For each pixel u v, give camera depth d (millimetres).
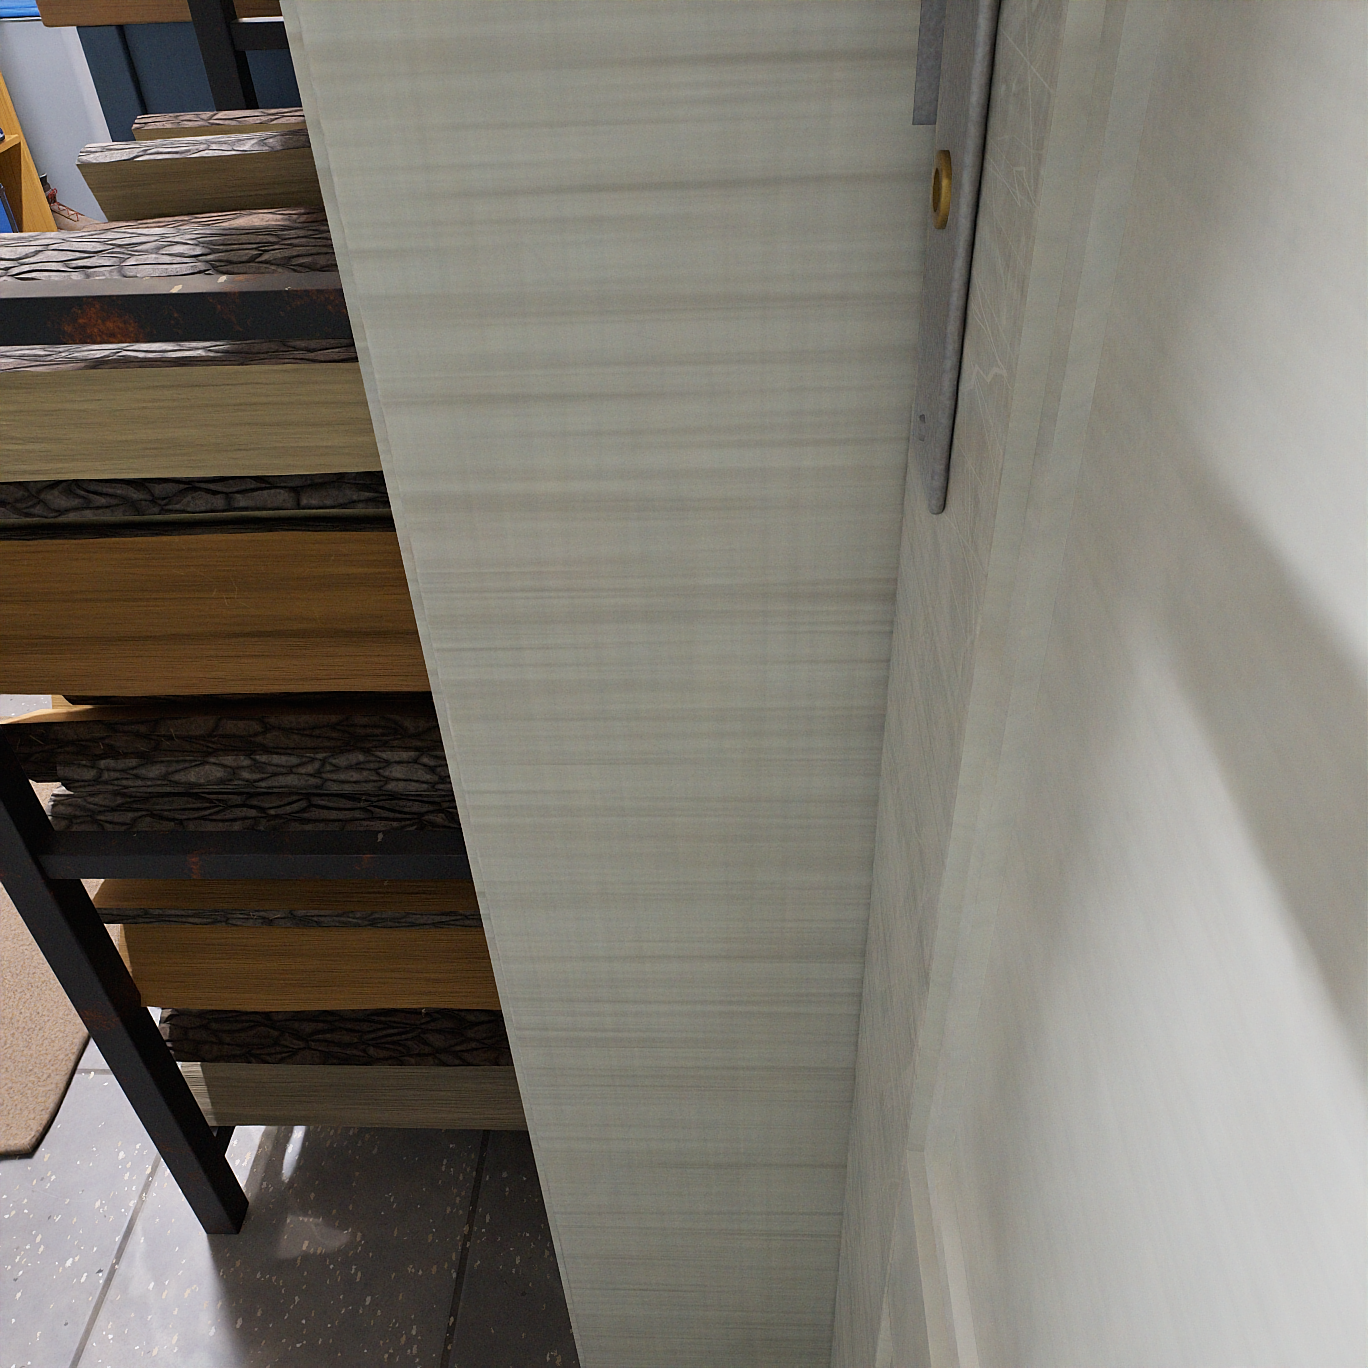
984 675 252
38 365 579
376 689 687
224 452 598
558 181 312
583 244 322
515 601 397
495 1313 976
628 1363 767
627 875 478
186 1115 942
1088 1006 206
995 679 251
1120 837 188
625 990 525
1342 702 117
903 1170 378
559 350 341
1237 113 141
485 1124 988
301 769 752
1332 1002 120
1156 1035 172
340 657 688
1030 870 248
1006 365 217
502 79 298
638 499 371
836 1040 541
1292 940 129
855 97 297
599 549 383
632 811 456
